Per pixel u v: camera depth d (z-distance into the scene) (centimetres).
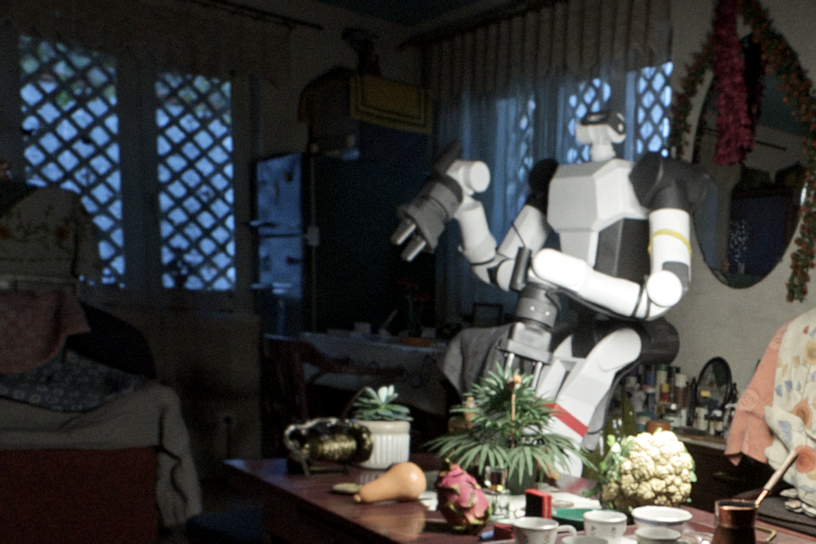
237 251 495.6
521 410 182.1
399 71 522.9
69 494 311.5
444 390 346.4
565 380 243.9
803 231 328.9
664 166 217.6
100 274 390.6
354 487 175.5
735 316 361.4
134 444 326.4
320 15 490.9
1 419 318.0
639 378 393.0
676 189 220.3
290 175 447.3
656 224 220.3
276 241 466.5
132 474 323.0
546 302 209.9
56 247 383.1
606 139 234.3
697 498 321.5
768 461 261.1
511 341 208.4
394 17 503.3
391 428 201.4
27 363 340.7
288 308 462.0
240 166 489.4
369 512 160.7
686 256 221.2
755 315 353.9
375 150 460.1
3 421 318.1
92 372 355.3
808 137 322.7
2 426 316.7
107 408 326.9
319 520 164.2
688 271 219.4
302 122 486.9
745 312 357.5
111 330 355.8
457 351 306.2
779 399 254.9
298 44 486.4
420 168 477.4
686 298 380.4
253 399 502.4
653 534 135.3
